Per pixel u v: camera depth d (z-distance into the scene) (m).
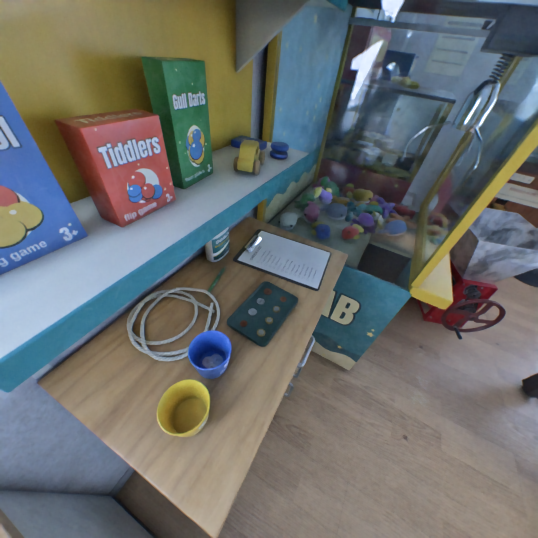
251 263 0.808
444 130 2.253
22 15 0.282
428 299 0.916
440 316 1.862
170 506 0.994
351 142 1.639
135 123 0.325
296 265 0.825
